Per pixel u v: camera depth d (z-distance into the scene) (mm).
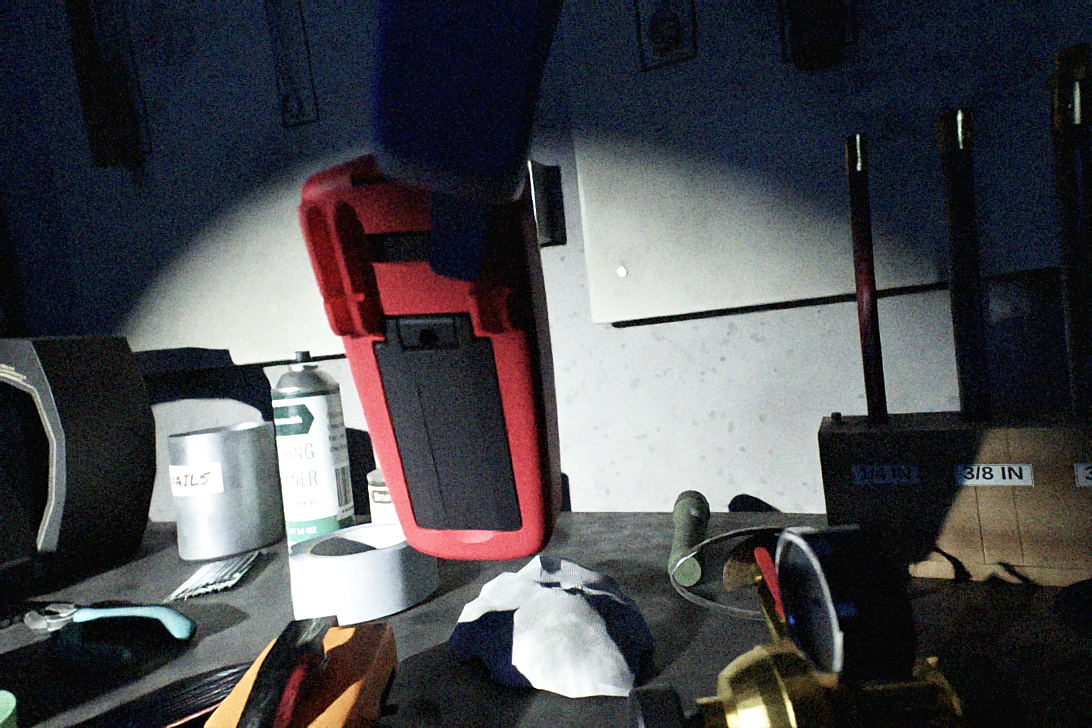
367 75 832
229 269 934
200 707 419
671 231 711
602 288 743
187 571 741
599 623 411
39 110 1087
